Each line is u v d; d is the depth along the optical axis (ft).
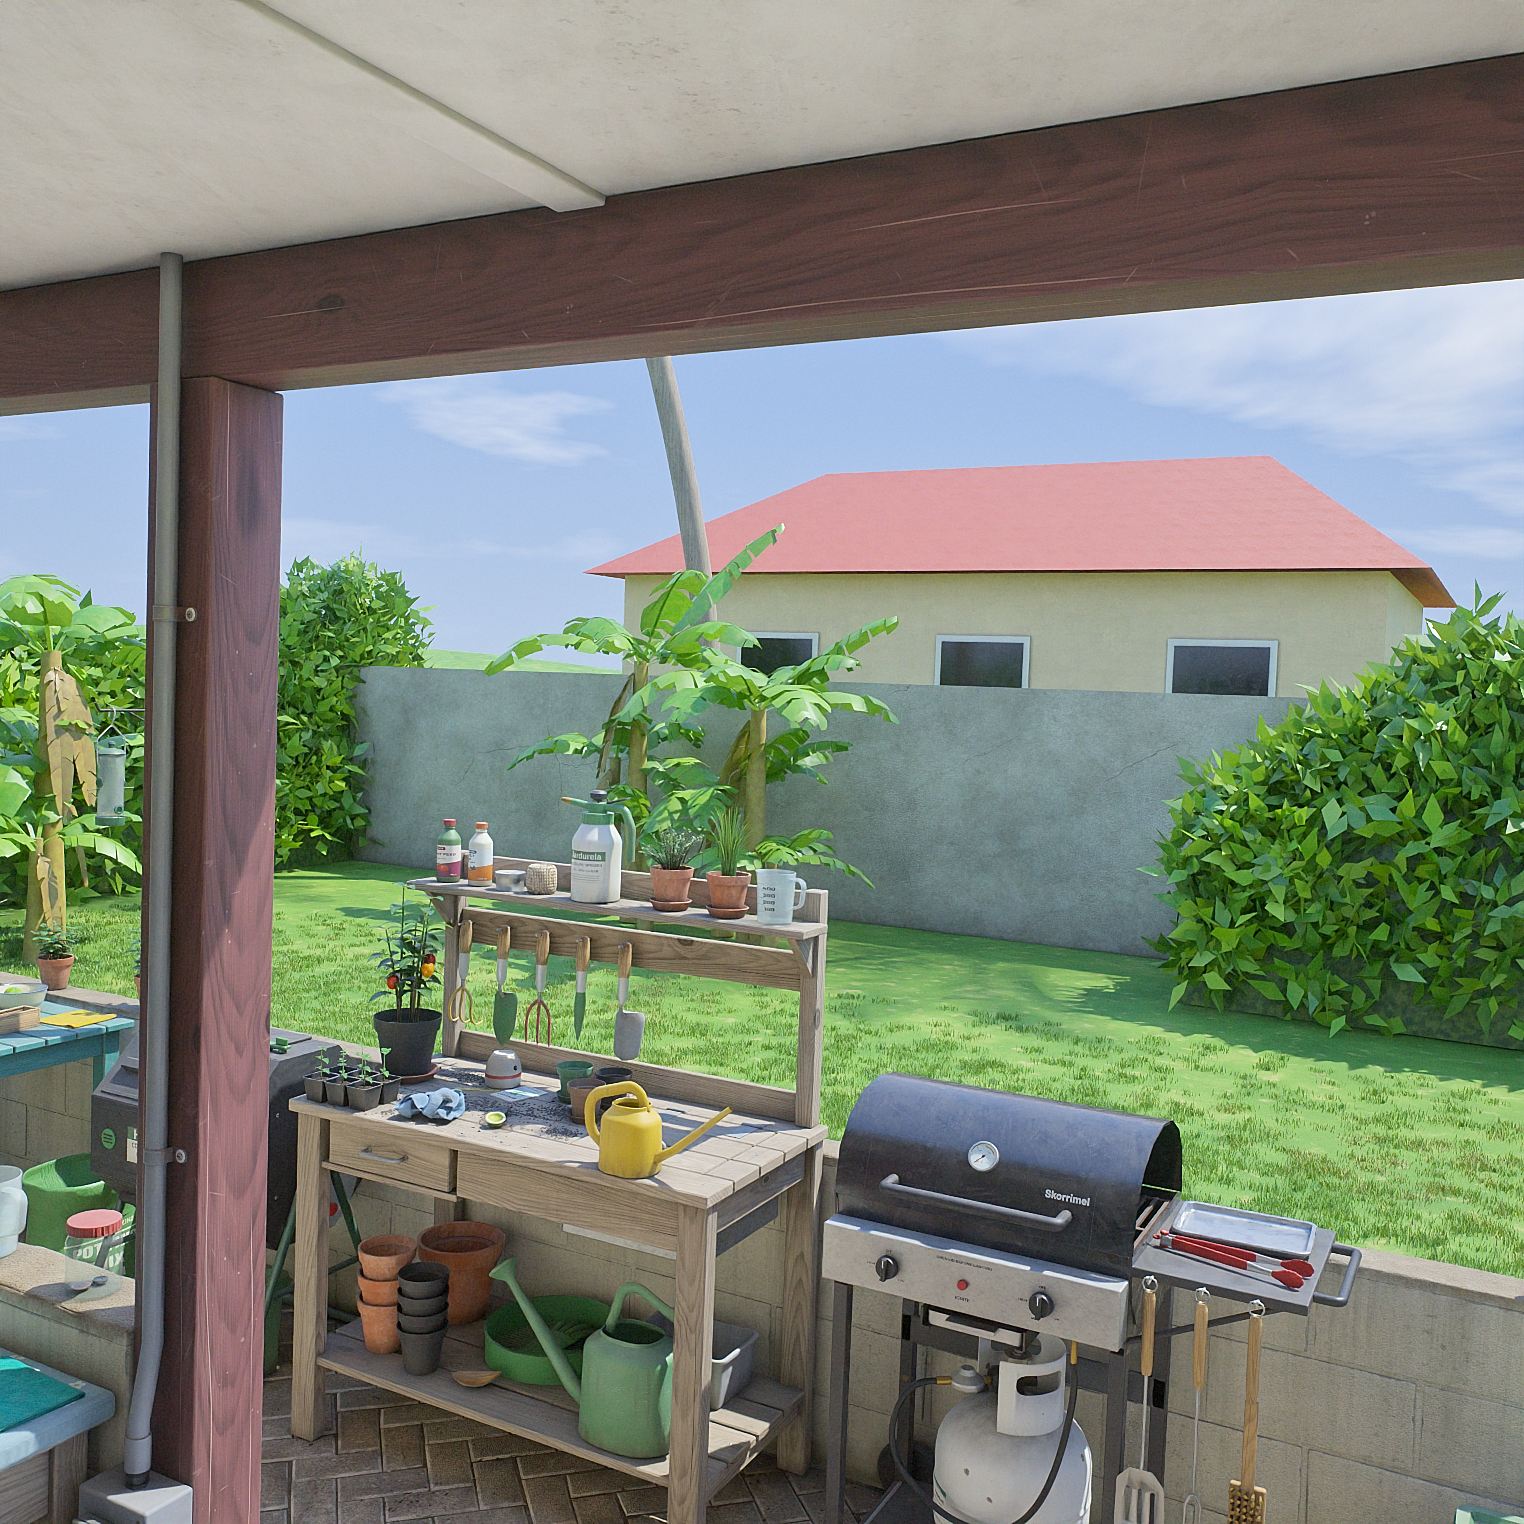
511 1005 12.153
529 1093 11.474
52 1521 6.138
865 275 4.535
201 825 5.991
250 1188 6.312
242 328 5.853
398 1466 10.901
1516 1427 8.778
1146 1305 8.272
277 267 5.752
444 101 4.230
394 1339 11.270
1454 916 25.987
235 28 3.722
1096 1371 9.755
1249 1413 8.040
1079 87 3.970
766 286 4.703
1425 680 27.410
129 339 6.180
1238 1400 9.560
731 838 10.911
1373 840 26.818
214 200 5.206
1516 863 25.532
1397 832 26.604
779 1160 10.235
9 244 5.854
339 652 45.206
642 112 4.257
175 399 5.925
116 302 6.214
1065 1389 10.123
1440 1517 8.989
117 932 32.240
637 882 11.607
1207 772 30.596
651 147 4.533
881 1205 9.160
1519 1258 15.791
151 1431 6.230
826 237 4.596
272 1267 11.801
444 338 5.352
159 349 5.915
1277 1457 9.448
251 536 6.118
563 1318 11.938
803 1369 10.926
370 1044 23.277
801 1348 10.929
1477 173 3.710
